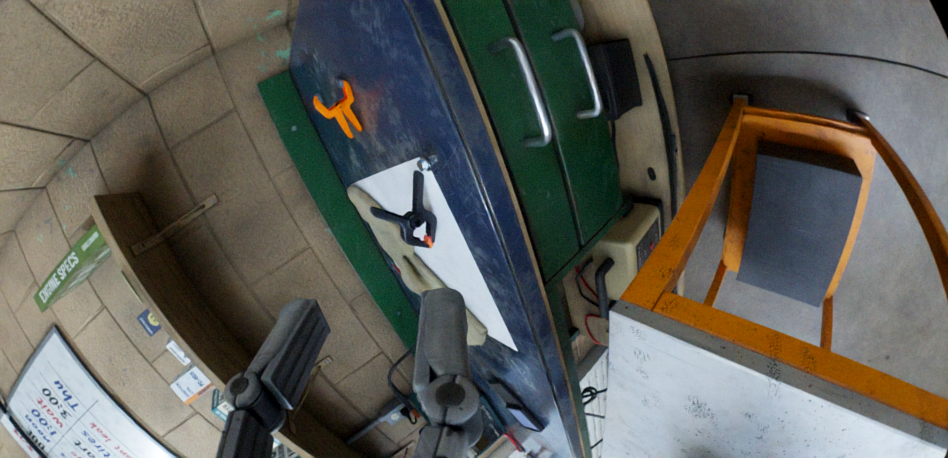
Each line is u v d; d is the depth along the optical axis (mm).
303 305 90
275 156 641
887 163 132
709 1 442
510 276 307
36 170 186
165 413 518
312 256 740
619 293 747
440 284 492
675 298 176
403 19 200
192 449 564
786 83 398
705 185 265
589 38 621
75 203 329
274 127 624
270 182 647
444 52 217
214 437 611
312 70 449
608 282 762
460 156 256
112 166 390
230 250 615
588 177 395
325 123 563
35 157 165
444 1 234
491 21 265
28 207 208
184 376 462
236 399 56
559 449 569
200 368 419
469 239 334
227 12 370
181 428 547
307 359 83
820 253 330
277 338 76
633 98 586
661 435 206
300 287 734
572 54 340
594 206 415
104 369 399
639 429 232
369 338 872
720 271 636
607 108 557
